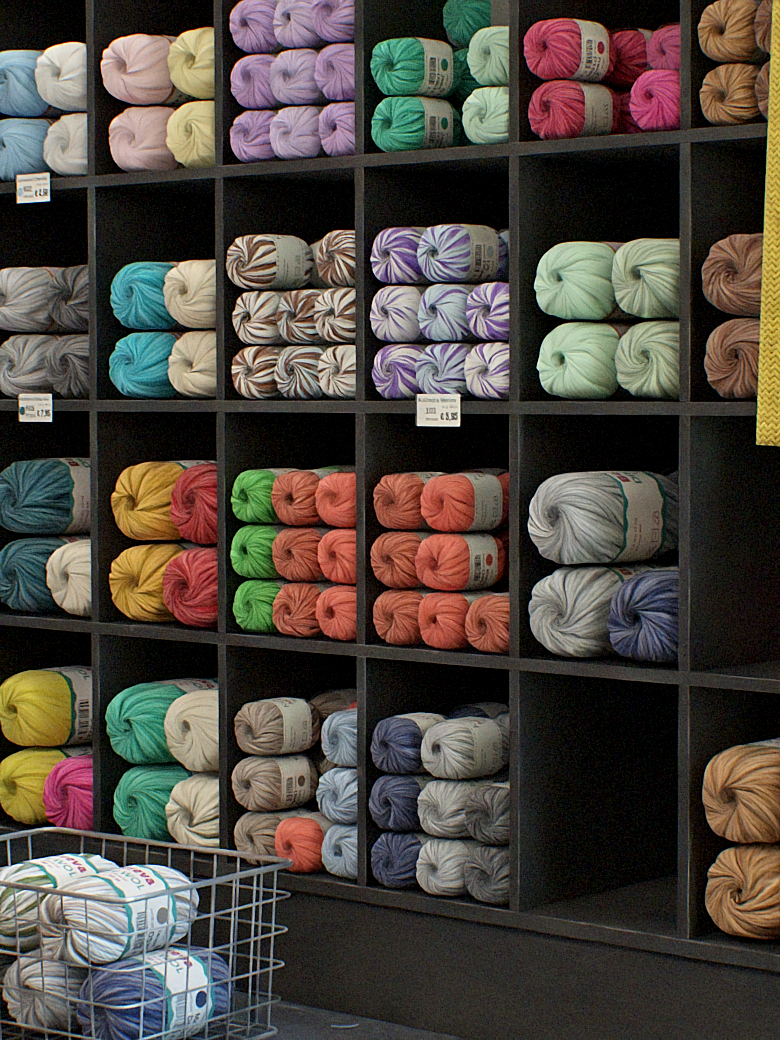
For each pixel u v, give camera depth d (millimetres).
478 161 3018
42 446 3642
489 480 3067
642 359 2854
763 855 2795
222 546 3267
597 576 2929
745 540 2888
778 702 2946
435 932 3074
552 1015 2966
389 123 3072
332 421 3402
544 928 2955
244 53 3262
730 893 2807
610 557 2939
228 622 3273
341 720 3150
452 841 3063
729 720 2875
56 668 3617
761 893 2777
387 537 3093
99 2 3388
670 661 2860
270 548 3226
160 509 3363
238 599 3254
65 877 3084
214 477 3298
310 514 3177
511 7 2937
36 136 3489
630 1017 2894
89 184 3398
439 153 3013
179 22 3494
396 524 3088
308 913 3206
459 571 3027
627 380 2858
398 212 3138
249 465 3291
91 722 3585
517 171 2940
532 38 2913
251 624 3241
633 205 3100
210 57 3265
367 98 3091
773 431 1931
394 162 3057
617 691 3107
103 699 3431
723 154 2833
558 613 2937
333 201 3390
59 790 3478
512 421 2959
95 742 3434
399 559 3078
